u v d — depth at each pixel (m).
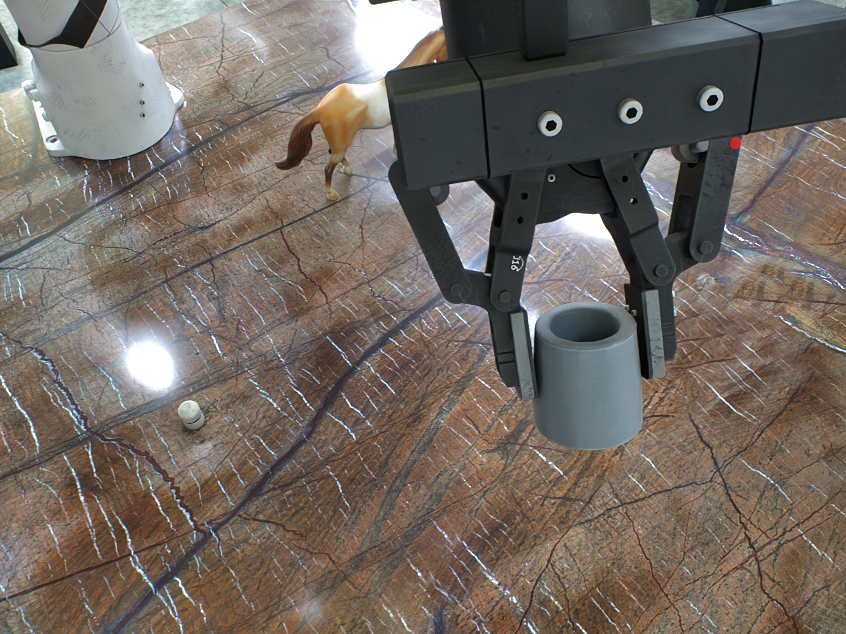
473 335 0.691
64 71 0.773
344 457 0.614
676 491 0.591
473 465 0.608
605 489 0.593
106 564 0.560
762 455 0.610
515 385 0.277
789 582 0.545
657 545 0.564
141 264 0.753
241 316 0.709
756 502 0.584
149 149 0.869
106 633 0.528
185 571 0.555
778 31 0.171
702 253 0.262
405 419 0.636
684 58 0.171
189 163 0.852
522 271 0.262
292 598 0.542
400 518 0.580
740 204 0.798
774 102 0.179
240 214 0.798
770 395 0.646
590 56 0.176
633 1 0.226
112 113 0.822
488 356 0.676
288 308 0.715
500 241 0.254
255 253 0.761
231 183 0.829
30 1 0.706
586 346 0.257
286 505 0.588
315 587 0.547
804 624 0.526
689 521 0.575
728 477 0.598
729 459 0.608
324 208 0.802
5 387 0.661
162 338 0.694
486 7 0.227
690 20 0.191
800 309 0.706
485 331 0.694
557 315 0.284
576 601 0.538
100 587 0.549
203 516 0.583
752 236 0.768
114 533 0.575
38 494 0.596
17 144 0.877
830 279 0.729
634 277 0.276
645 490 0.592
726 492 0.590
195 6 2.695
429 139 0.177
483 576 0.550
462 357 0.676
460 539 0.568
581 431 0.272
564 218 0.788
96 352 0.684
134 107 0.836
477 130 0.177
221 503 0.589
